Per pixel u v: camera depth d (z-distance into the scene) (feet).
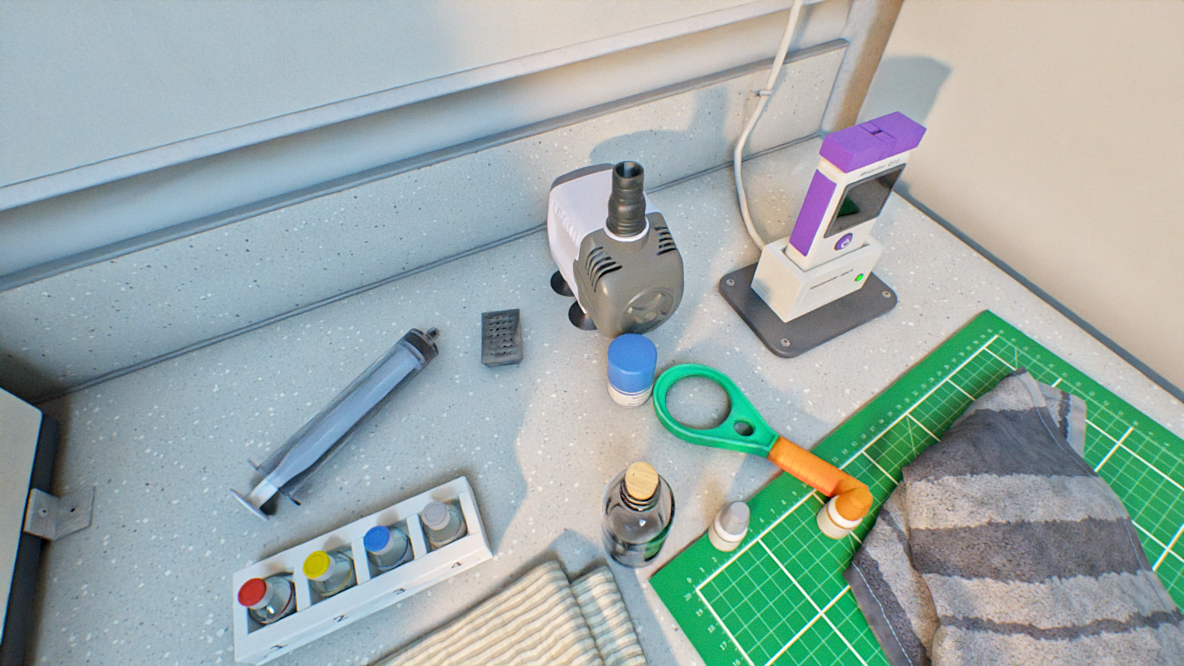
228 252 1.220
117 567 1.020
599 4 1.121
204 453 1.171
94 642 0.939
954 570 0.917
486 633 0.903
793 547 1.015
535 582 0.949
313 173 1.216
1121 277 1.289
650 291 1.152
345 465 1.148
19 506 1.010
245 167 1.137
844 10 1.604
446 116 1.266
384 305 1.440
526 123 1.381
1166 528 1.021
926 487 0.940
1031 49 1.284
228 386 1.282
